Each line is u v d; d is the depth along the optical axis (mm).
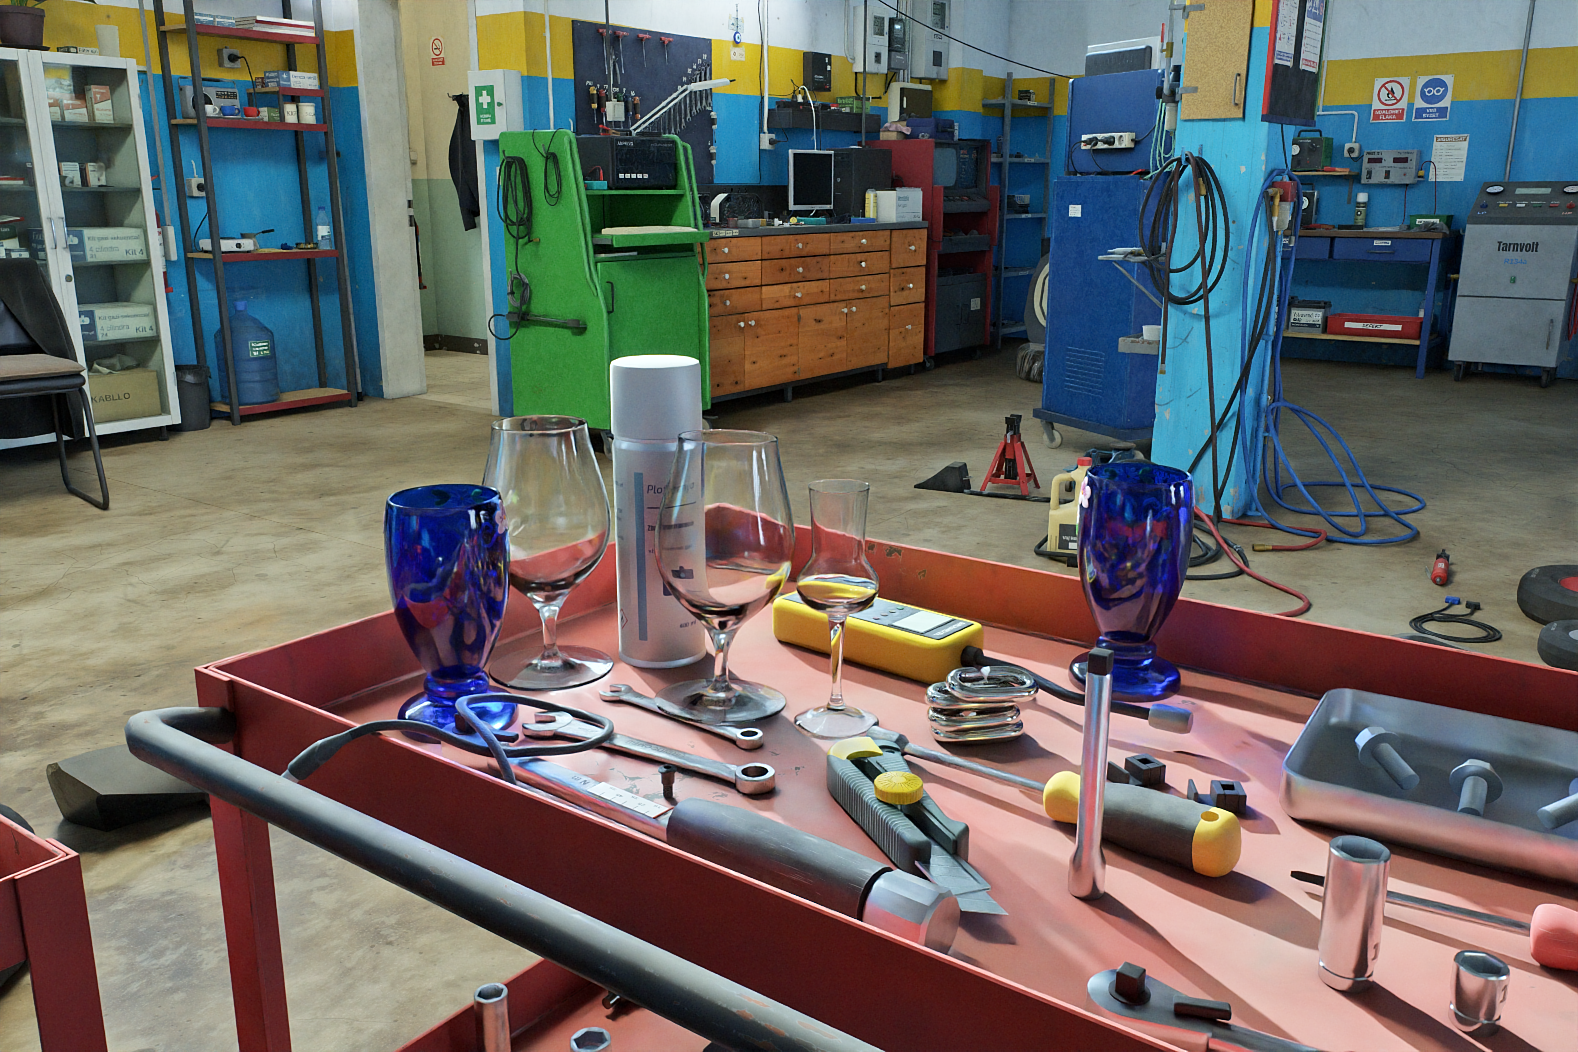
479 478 5091
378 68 6599
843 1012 528
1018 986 475
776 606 973
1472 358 7450
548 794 735
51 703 2891
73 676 3048
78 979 781
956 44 8490
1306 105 4334
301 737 737
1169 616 928
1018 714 803
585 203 5181
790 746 798
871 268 7223
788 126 7200
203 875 2174
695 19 6707
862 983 519
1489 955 537
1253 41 4097
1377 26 7973
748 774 750
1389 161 7983
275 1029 871
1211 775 760
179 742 682
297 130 6482
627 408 883
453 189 8604
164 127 5991
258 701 757
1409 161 7919
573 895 618
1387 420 6355
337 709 854
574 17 6046
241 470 5226
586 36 6099
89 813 2300
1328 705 814
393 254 6836
